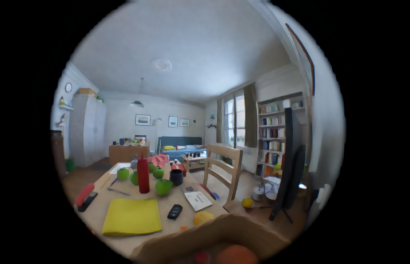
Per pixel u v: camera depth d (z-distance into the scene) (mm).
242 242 118
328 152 159
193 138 3889
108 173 426
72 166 919
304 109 1006
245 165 2254
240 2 393
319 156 313
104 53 930
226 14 609
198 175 1995
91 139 1637
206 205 291
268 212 270
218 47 1204
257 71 1656
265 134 1737
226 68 1735
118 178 406
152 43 1068
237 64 1563
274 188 400
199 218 208
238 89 2526
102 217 133
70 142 1067
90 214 113
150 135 3248
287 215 189
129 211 200
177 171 512
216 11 586
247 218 140
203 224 134
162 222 202
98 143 1986
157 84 2449
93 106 1635
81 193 139
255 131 1950
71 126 1098
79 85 1208
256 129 1967
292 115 202
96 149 1852
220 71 1860
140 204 253
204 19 720
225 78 2119
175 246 98
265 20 530
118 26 558
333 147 115
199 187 436
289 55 917
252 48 1092
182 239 108
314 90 346
